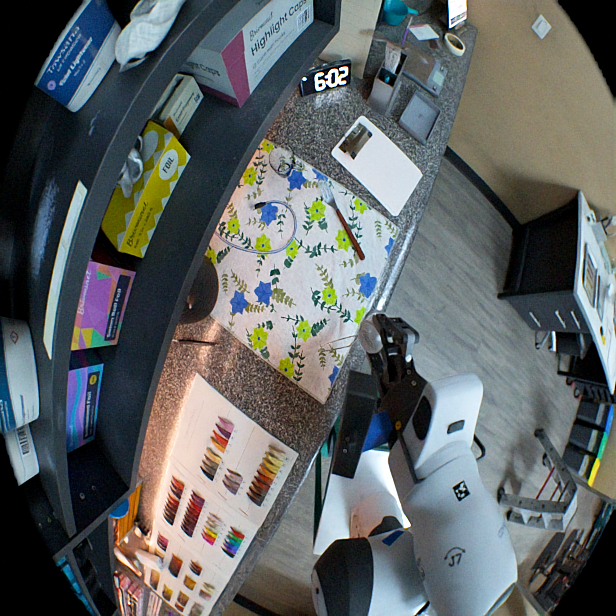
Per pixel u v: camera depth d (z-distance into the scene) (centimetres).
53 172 9.8
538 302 110.9
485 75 78.9
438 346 147.5
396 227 57.1
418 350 147.4
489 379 146.9
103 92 10.0
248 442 55.1
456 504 13.8
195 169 27.1
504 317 148.3
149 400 26.8
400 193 57.0
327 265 56.7
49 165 9.9
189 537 53.6
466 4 53.5
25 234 9.7
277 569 141.5
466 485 14.6
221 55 18.6
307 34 27.8
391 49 44.1
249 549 54.1
